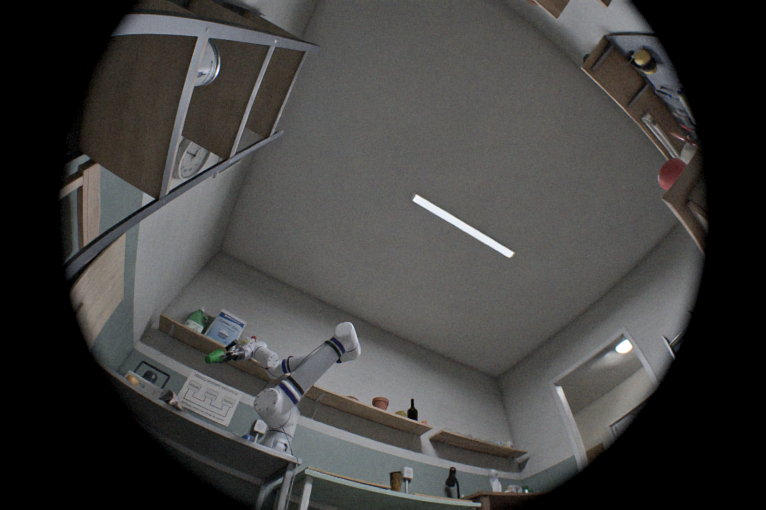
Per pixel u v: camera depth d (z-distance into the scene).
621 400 3.607
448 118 2.227
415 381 3.003
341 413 2.318
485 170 2.402
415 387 2.939
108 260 1.087
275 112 1.368
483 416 3.064
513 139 2.267
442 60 2.037
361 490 1.404
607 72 1.406
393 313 3.240
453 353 3.512
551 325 3.208
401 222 2.685
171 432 1.385
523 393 3.225
